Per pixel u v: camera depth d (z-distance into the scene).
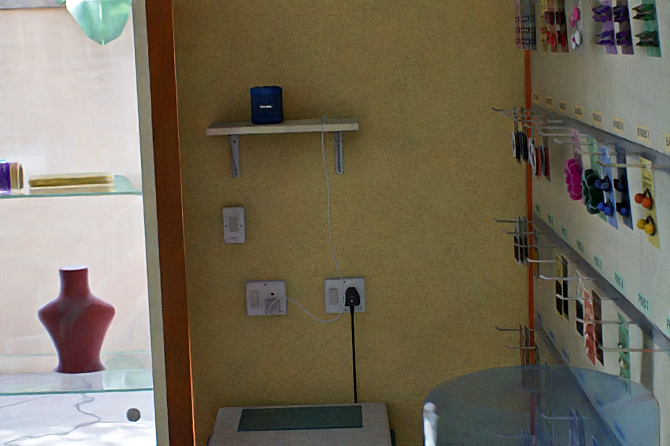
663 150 1.841
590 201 2.121
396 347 3.400
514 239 3.074
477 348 3.400
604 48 2.226
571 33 2.537
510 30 3.286
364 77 3.303
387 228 3.357
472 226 3.356
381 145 3.327
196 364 3.408
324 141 3.326
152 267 2.910
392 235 3.359
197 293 3.381
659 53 1.734
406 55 3.295
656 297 1.912
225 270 3.373
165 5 3.154
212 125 3.203
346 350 3.402
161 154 2.997
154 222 2.896
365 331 3.395
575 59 2.503
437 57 3.296
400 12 3.280
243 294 3.381
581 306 2.329
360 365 3.407
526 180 3.158
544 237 2.969
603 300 2.309
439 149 3.328
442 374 3.410
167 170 3.090
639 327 2.017
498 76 3.302
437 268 3.371
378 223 3.355
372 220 3.354
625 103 2.076
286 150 3.329
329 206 3.145
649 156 1.913
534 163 2.693
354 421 3.205
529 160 3.131
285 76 3.303
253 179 3.340
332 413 3.278
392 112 3.315
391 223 3.355
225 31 3.288
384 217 3.353
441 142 3.326
